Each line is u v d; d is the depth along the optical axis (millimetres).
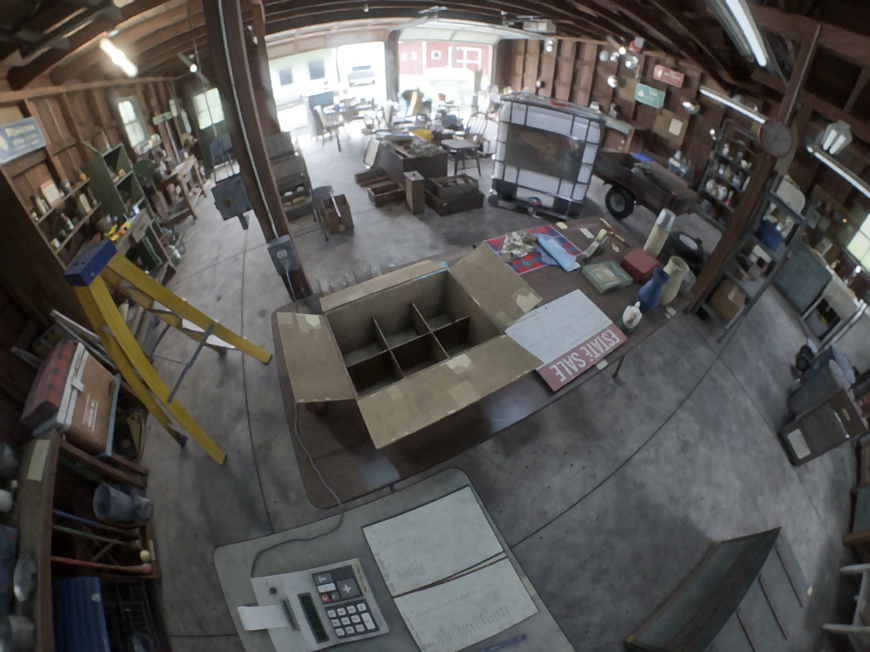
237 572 470
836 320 1640
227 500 1171
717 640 316
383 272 1167
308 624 381
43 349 706
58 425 564
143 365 833
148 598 631
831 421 717
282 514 1174
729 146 2475
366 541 572
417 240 2578
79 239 1271
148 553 790
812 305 2050
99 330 745
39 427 491
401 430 517
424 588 494
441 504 630
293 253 913
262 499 1209
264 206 785
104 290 621
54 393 573
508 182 2726
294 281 1044
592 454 1386
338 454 714
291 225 2842
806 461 884
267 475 1297
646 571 920
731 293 1727
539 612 449
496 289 775
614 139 4827
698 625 451
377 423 538
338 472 683
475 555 548
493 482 1325
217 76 428
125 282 817
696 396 1552
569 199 2558
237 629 360
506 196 2916
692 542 953
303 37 3547
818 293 1846
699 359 1749
